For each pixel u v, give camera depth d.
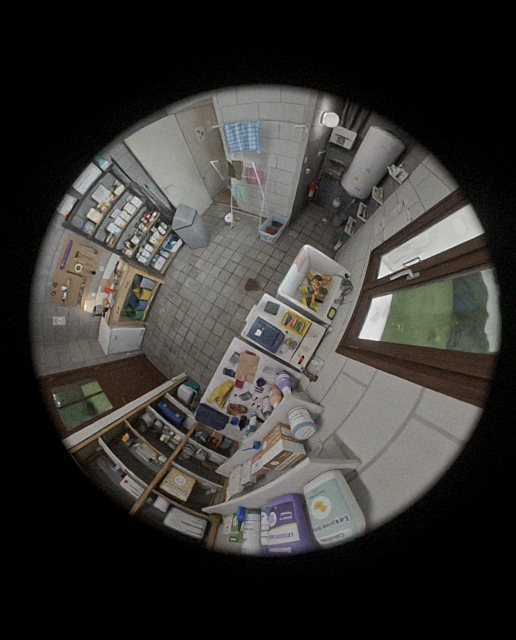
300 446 0.346
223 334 1.823
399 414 0.165
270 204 1.528
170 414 0.997
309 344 0.908
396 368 0.257
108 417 0.348
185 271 1.867
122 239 0.888
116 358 1.147
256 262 1.861
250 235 1.883
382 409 0.228
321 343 0.941
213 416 0.865
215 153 0.971
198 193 1.441
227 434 0.887
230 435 0.886
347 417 0.337
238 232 1.887
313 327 0.926
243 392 0.906
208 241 1.869
